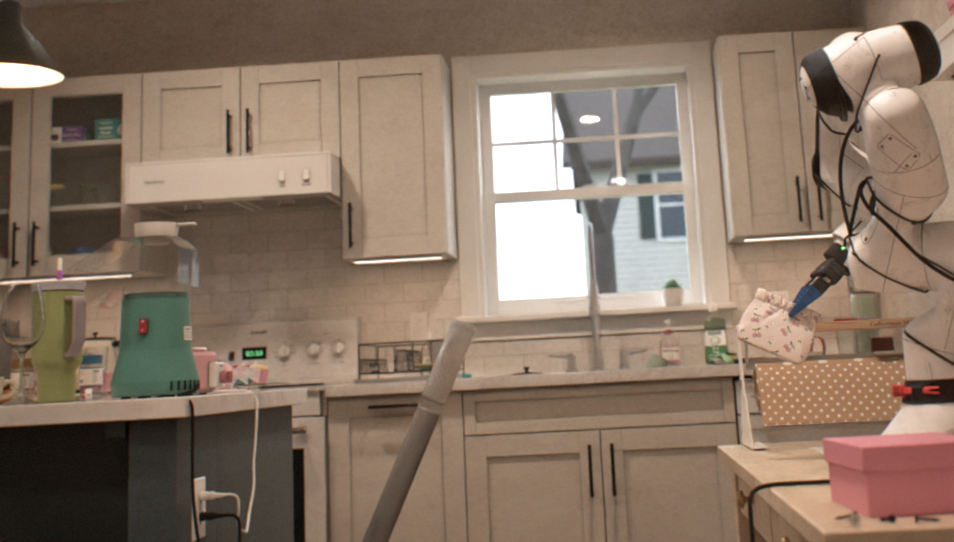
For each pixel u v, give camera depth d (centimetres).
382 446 438.2
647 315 500.2
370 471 436.8
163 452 240.7
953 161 378.8
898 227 202.4
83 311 263.2
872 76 199.6
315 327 501.2
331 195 481.1
